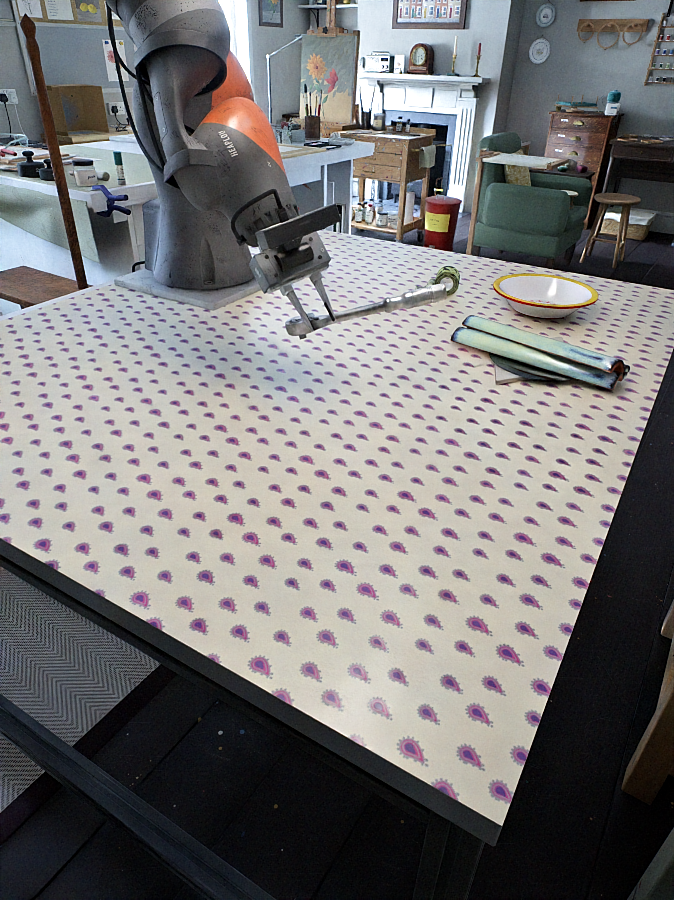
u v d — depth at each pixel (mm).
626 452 862
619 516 2084
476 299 1391
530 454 852
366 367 1076
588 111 5386
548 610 612
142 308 1294
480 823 452
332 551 677
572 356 1024
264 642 571
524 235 4113
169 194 1287
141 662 1538
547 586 639
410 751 485
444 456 842
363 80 6074
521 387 1024
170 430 883
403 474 804
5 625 1626
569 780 1317
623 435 901
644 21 4961
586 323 1280
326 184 2872
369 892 1132
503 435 893
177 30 825
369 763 495
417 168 4619
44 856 1171
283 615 598
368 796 1279
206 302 1289
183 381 1014
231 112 876
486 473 810
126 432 876
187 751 1352
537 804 1273
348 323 1249
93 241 1935
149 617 592
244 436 874
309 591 626
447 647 571
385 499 758
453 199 4677
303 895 1126
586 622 1688
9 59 4135
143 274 1436
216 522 714
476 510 744
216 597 616
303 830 1220
